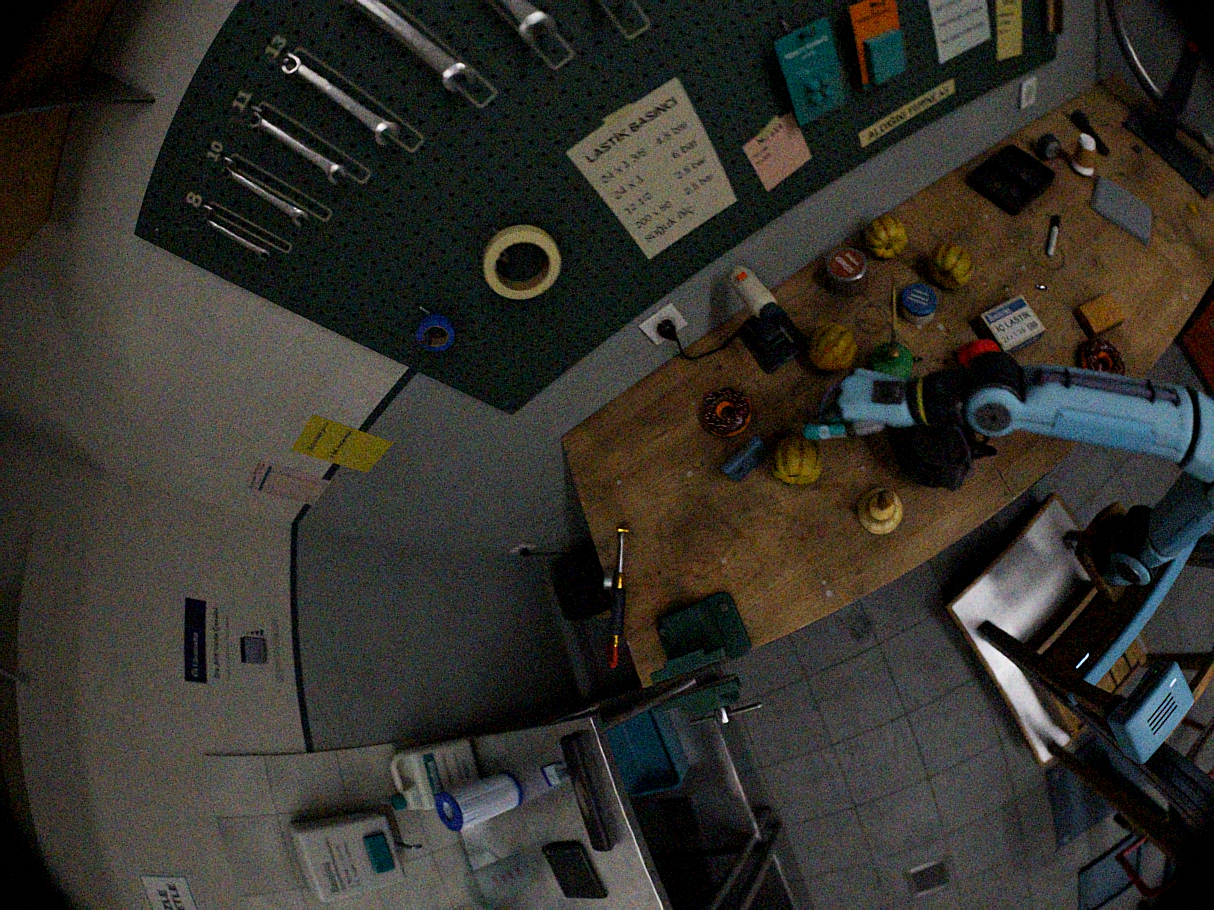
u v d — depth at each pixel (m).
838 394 0.462
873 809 0.927
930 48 0.355
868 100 0.459
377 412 0.781
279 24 0.189
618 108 0.432
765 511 0.731
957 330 0.588
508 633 1.481
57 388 0.306
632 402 0.979
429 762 0.793
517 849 0.746
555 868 0.661
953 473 0.324
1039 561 0.792
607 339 0.839
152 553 0.571
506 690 1.304
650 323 0.819
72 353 0.299
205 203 0.303
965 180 0.605
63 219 0.160
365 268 0.504
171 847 0.220
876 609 1.209
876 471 0.631
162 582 0.567
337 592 1.007
